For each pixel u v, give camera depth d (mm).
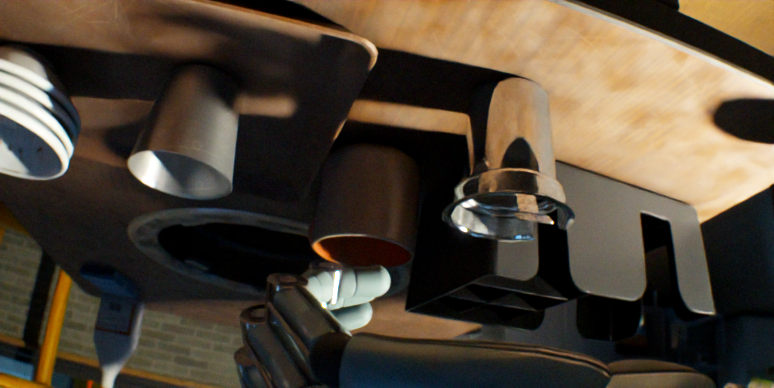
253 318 219
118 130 473
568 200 439
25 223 781
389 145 464
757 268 2792
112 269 960
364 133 450
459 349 156
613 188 466
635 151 433
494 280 437
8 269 2806
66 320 2811
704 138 403
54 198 661
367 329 1156
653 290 3250
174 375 2877
